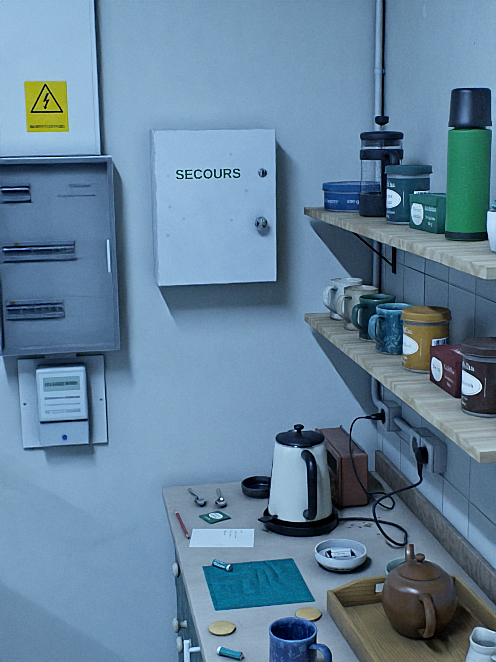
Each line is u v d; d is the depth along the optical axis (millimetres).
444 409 1695
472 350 1632
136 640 2741
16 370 2533
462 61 2031
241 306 2604
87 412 2513
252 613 1940
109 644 2729
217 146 2378
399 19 2401
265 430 2685
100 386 2566
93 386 2563
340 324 2434
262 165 2407
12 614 2663
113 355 2570
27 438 2559
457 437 1561
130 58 2429
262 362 2645
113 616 2715
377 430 2739
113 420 2604
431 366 1875
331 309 2467
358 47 2522
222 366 2627
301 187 2568
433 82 2198
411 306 2129
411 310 1968
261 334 2629
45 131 2377
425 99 2253
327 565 2090
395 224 2044
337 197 2364
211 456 2672
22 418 2547
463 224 1725
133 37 2421
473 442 1517
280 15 2472
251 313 2612
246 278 2456
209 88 2477
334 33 2504
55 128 2380
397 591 1797
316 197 2581
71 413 2502
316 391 2688
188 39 2445
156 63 2443
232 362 2630
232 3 2446
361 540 2273
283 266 2602
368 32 2519
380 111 2541
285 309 2626
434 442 2233
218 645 1822
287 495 2301
